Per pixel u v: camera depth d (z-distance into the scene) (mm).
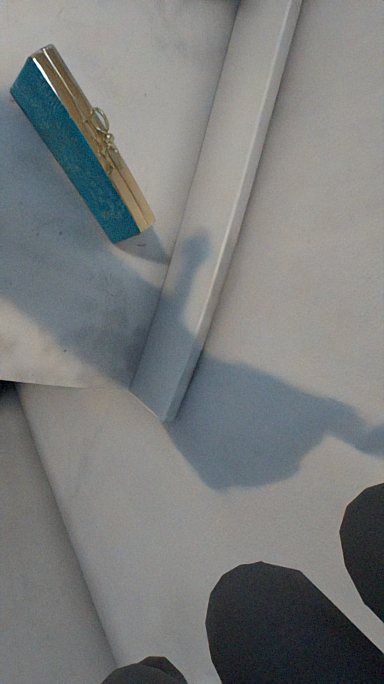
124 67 214
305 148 179
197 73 239
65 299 260
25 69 154
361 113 146
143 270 281
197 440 236
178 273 273
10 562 346
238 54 225
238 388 209
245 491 183
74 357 281
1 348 251
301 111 184
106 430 381
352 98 151
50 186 225
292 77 192
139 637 235
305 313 169
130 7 200
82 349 281
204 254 242
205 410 235
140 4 202
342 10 158
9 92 192
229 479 197
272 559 153
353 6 152
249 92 210
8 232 225
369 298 135
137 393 302
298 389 165
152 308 298
